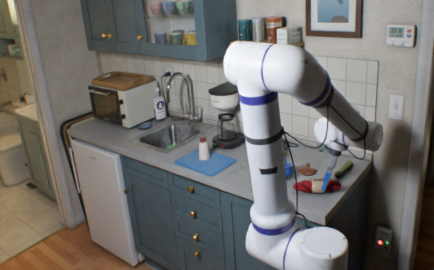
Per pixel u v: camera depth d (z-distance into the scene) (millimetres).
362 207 2030
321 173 1949
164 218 2448
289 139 2320
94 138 2630
